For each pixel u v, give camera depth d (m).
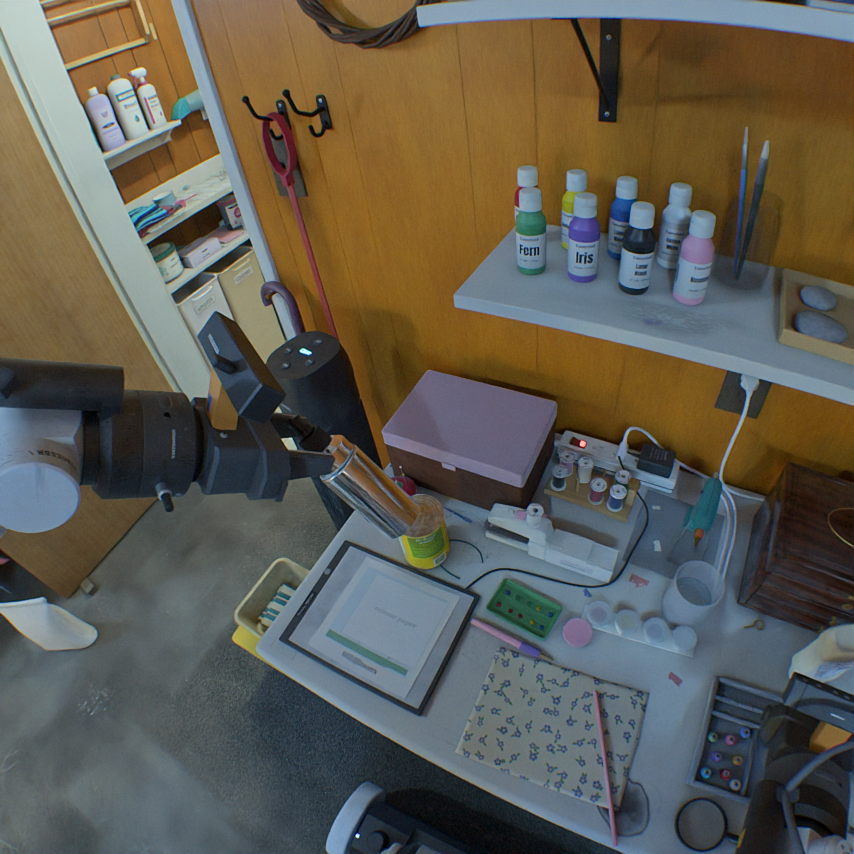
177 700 1.344
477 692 0.628
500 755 0.564
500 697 0.617
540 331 0.808
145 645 1.485
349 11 0.566
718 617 0.638
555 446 0.910
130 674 1.413
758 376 0.427
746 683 0.565
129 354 1.653
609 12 0.288
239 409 0.340
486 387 0.863
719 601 0.654
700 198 0.531
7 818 1.066
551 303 0.524
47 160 1.184
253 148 0.826
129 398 0.344
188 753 1.226
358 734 1.237
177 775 1.180
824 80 0.369
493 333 0.864
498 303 0.538
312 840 1.045
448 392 0.867
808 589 0.536
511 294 0.546
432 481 0.854
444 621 0.701
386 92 0.636
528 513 0.703
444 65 0.570
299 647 0.700
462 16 0.339
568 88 0.520
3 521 0.269
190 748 1.236
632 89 0.484
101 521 1.708
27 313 1.282
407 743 0.593
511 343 0.859
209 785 1.158
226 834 1.062
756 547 0.644
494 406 0.828
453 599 0.723
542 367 0.860
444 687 0.639
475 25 0.514
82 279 1.413
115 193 1.450
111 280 1.544
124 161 1.744
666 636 0.633
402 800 1.101
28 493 0.271
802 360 0.413
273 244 0.988
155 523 1.854
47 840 1.029
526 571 0.743
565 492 0.822
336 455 0.480
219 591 1.608
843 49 0.339
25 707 1.335
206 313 2.039
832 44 0.342
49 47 1.077
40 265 1.275
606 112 0.514
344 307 1.017
